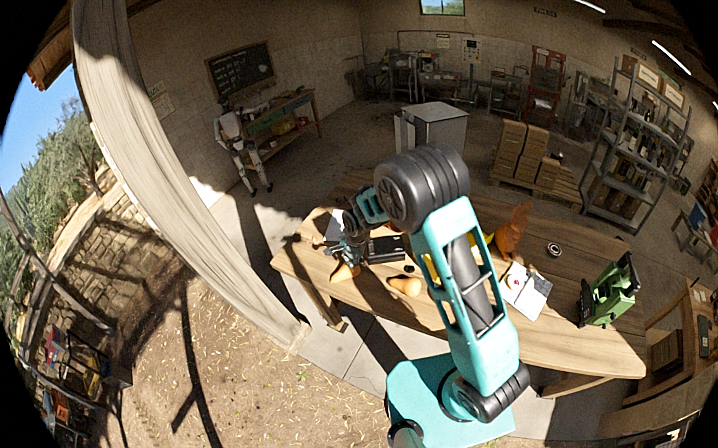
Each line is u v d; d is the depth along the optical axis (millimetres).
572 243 820
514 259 826
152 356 1325
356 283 852
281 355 1408
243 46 2250
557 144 3018
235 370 1322
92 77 177
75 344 847
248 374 1305
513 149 2006
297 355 1405
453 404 380
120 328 1487
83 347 963
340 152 3238
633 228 1513
